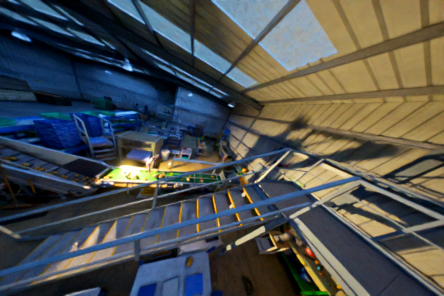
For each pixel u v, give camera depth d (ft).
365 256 3.865
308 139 11.097
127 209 8.971
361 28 4.120
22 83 22.615
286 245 7.829
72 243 5.448
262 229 5.433
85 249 2.720
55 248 5.428
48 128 9.627
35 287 4.810
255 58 8.223
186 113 33.465
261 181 6.915
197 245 6.510
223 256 7.838
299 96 11.337
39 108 22.697
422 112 5.990
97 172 9.851
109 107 37.580
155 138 14.659
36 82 27.354
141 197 9.910
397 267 3.796
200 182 11.840
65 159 8.521
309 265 6.987
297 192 3.018
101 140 12.629
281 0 4.324
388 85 5.976
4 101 21.097
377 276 3.308
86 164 9.440
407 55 4.357
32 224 6.603
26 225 6.493
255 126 20.660
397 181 5.995
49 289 4.858
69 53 30.709
